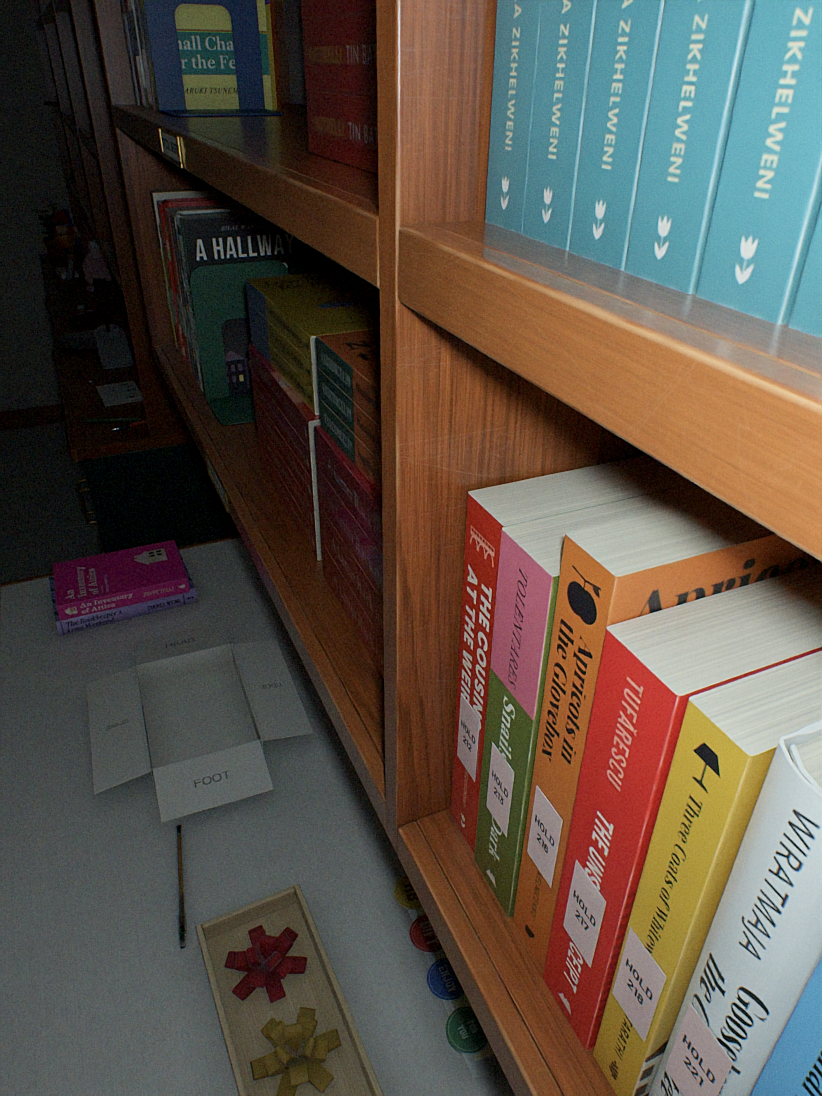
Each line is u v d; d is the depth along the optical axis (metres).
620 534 0.269
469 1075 0.689
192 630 1.191
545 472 0.352
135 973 0.763
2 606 1.274
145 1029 0.719
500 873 0.388
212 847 0.887
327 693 0.534
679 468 0.163
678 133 0.183
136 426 1.958
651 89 0.188
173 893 0.837
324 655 0.563
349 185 0.355
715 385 0.149
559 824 0.319
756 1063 0.240
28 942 0.789
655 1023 0.283
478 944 0.379
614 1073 0.322
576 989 0.334
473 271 0.225
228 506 0.787
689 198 0.184
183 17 0.822
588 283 0.199
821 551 0.134
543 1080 0.328
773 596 0.271
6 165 3.537
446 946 0.396
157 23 0.813
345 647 0.571
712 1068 0.255
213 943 0.784
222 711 1.071
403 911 0.822
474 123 0.262
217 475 0.814
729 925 0.234
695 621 0.258
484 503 0.326
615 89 0.200
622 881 0.279
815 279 0.159
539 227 0.245
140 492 1.959
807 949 0.208
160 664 1.117
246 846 0.888
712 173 0.176
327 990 0.745
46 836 0.897
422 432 0.314
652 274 0.201
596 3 0.202
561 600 0.281
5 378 3.973
